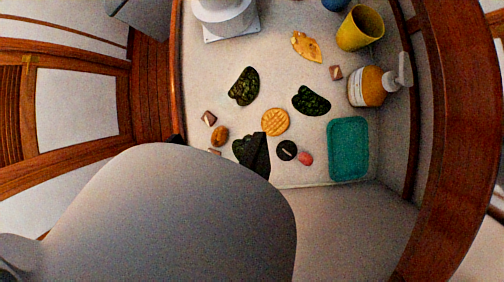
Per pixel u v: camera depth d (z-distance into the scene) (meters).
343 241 0.185
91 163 0.811
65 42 0.452
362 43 0.236
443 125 0.058
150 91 1.230
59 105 0.545
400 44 0.195
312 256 0.171
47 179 0.432
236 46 0.324
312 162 0.340
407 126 0.227
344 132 0.336
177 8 0.288
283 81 0.332
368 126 0.332
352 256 0.155
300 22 0.300
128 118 1.259
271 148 0.361
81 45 0.600
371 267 0.129
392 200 0.246
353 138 0.337
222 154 0.373
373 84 0.225
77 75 0.657
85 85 0.750
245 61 0.330
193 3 0.241
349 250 0.166
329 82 0.323
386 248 0.147
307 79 0.326
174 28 0.296
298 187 0.368
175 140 0.072
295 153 0.347
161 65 1.178
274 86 0.336
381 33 0.203
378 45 0.263
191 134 0.371
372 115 0.326
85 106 0.777
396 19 0.175
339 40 0.283
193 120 0.364
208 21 0.248
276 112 0.334
